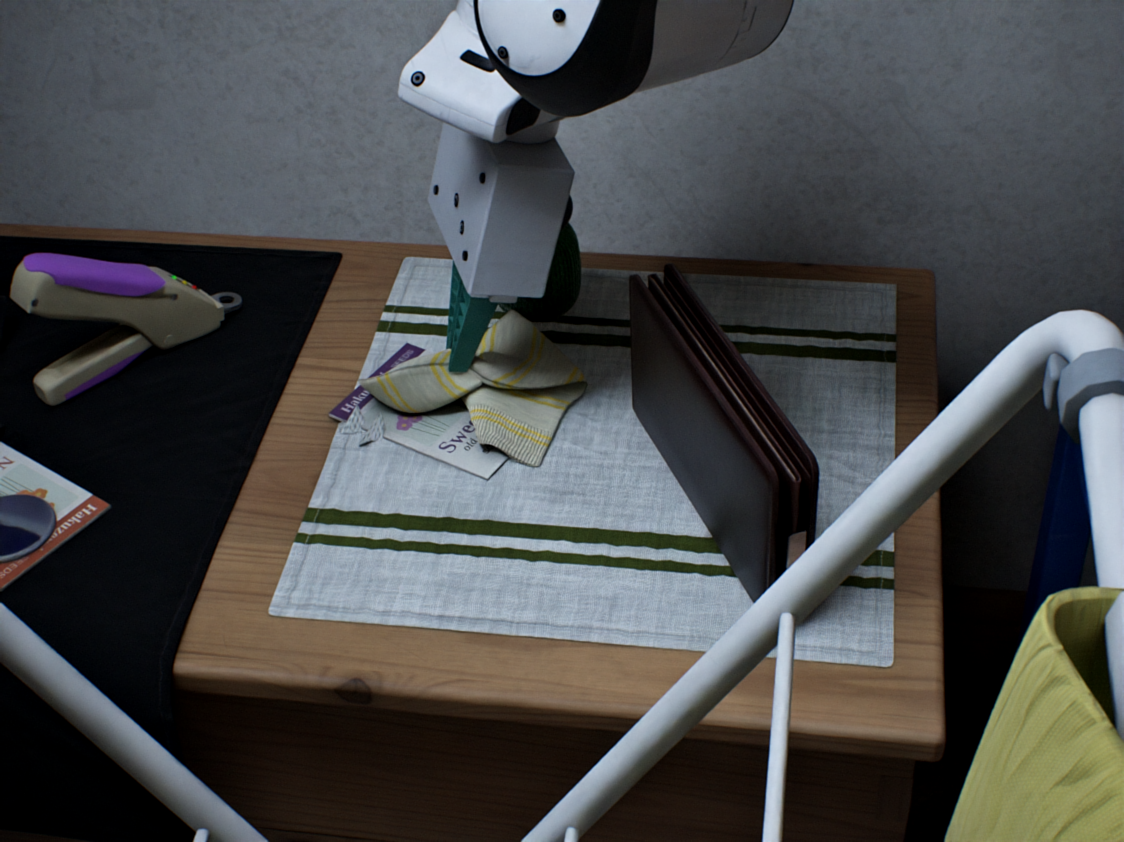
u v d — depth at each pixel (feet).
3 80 4.071
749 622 1.876
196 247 4.001
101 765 3.075
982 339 4.107
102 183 4.228
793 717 2.820
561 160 3.025
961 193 3.849
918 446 1.675
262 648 3.003
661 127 3.862
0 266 3.981
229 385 3.583
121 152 4.156
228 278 3.894
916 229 3.932
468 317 3.276
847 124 3.780
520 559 3.136
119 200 4.255
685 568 3.097
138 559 3.189
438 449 3.373
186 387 3.588
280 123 4.024
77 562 3.190
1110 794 1.060
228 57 3.926
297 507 3.285
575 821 2.153
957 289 4.023
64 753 3.077
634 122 3.865
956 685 4.848
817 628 2.967
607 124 3.880
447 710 2.926
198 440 3.448
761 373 3.525
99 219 4.306
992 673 4.791
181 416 3.513
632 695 2.875
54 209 4.308
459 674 2.932
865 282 3.760
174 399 3.558
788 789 3.022
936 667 2.889
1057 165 3.763
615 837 3.203
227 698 3.113
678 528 3.178
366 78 3.903
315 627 3.036
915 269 3.789
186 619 3.053
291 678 2.950
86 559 3.196
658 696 2.870
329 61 3.890
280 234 4.243
